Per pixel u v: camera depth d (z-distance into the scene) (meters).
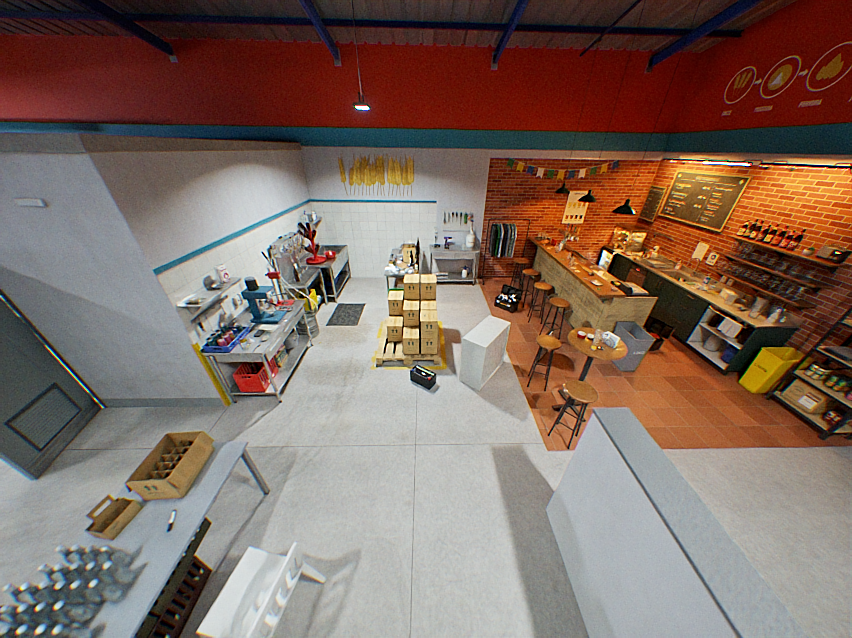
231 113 5.361
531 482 2.836
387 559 2.290
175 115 5.356
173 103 5.258
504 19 4.204
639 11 4.051
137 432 3.266
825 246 3.427
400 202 6.295
